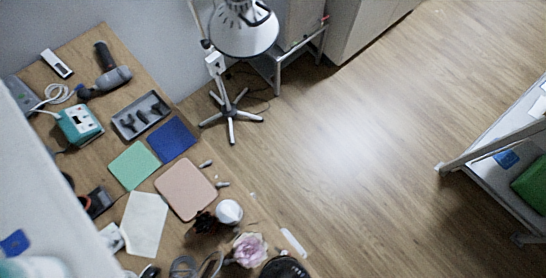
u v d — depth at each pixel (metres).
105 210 1.033
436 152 2.025
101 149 1.108
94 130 1.084
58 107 1.168
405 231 1.856
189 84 2.099
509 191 1.713
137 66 1.227
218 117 2.133
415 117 2.114
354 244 1.834
